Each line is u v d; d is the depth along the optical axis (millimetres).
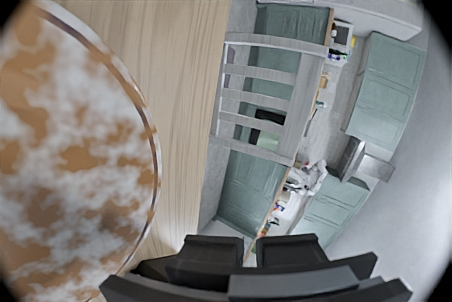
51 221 55
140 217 109
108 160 78
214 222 2597
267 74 421
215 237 66
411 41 913
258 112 1807
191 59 116
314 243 54
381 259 994
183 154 157
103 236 88
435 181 682
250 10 1342
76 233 71
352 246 1647
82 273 72
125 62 73
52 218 56
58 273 59
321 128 1974
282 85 1580
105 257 88
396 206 1127
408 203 956
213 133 588
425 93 932
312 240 55
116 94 64
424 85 943
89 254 80
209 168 1917
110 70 56
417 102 1081
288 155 503
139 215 108
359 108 1397
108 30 56
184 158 161
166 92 109
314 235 57
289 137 475
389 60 1030
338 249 1976
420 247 609
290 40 343
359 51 1367
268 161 1954
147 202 110
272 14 1342
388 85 1125
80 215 72
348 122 1529
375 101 1272
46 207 52
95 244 84
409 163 1108
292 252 52
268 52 1534
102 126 66
